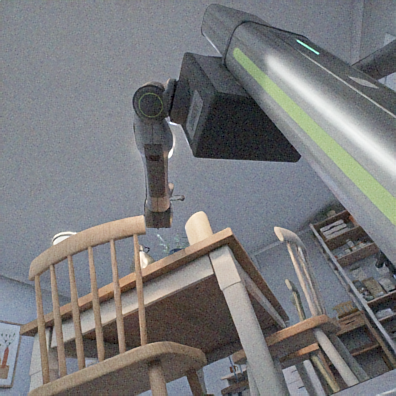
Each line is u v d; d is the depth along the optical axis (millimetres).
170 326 1392
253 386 898
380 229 299
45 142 2308
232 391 1802
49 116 2158
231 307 792
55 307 698
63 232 3187
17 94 1978
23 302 3463
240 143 703
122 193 2994
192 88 700
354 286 3660
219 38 725
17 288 3476
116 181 2844
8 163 2354
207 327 1595
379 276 4050
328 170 366
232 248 958
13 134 2182
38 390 595
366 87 418
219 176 3234
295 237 1143
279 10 2059
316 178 3832
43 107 2095
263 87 508
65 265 3674
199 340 1762
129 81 2133
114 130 2407
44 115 2141
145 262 1134
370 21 2168
